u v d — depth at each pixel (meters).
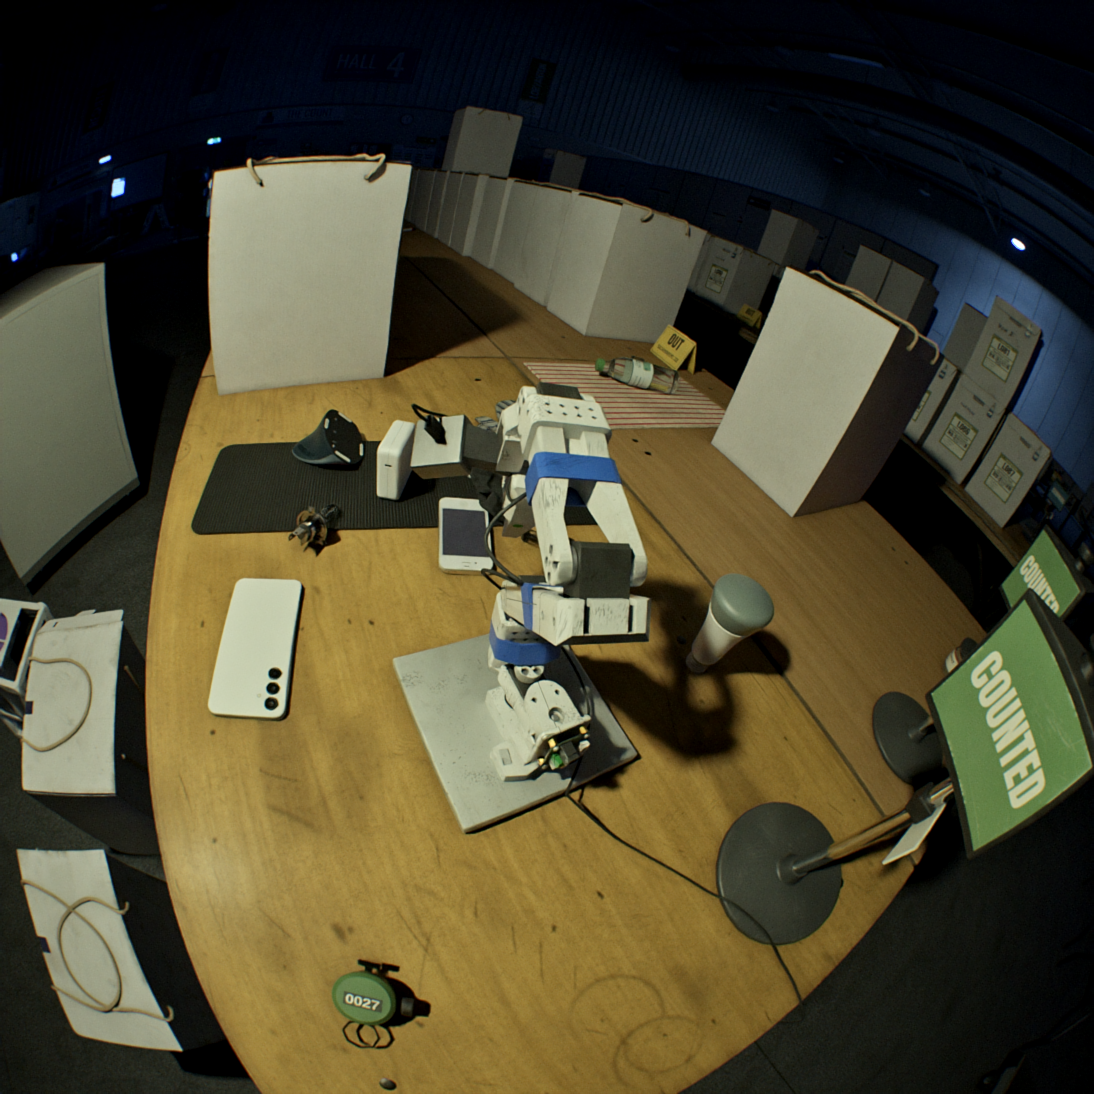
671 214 8.800
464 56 8.059
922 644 0.660
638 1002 0.250
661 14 7.379
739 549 0.718
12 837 0.381
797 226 2.660
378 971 0.236
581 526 0.664
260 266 0.595
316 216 0.585
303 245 0.609
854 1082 0.378
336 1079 0.144
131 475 1.260
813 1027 0.599
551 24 7.784
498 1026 0.221
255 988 0.187
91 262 4.518
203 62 4.361
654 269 1.263
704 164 13.426
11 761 0.535
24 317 0.536
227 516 0.513
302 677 0.402
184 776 0.294
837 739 0.484
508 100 9.682
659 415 1.012
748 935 0.297
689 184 8.094
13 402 0.621
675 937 0.299
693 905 0.323
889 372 0.646
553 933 0.290
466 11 6.689
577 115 10.741
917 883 0.934
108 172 5.171
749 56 8.615
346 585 0.494
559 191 1.283
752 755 0.451
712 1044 0.216
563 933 0.292
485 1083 0.176
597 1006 0.245
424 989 0.234
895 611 0.709
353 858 0.299
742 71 8.301
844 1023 0.586
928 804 0.221
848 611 0.673
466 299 1.389
